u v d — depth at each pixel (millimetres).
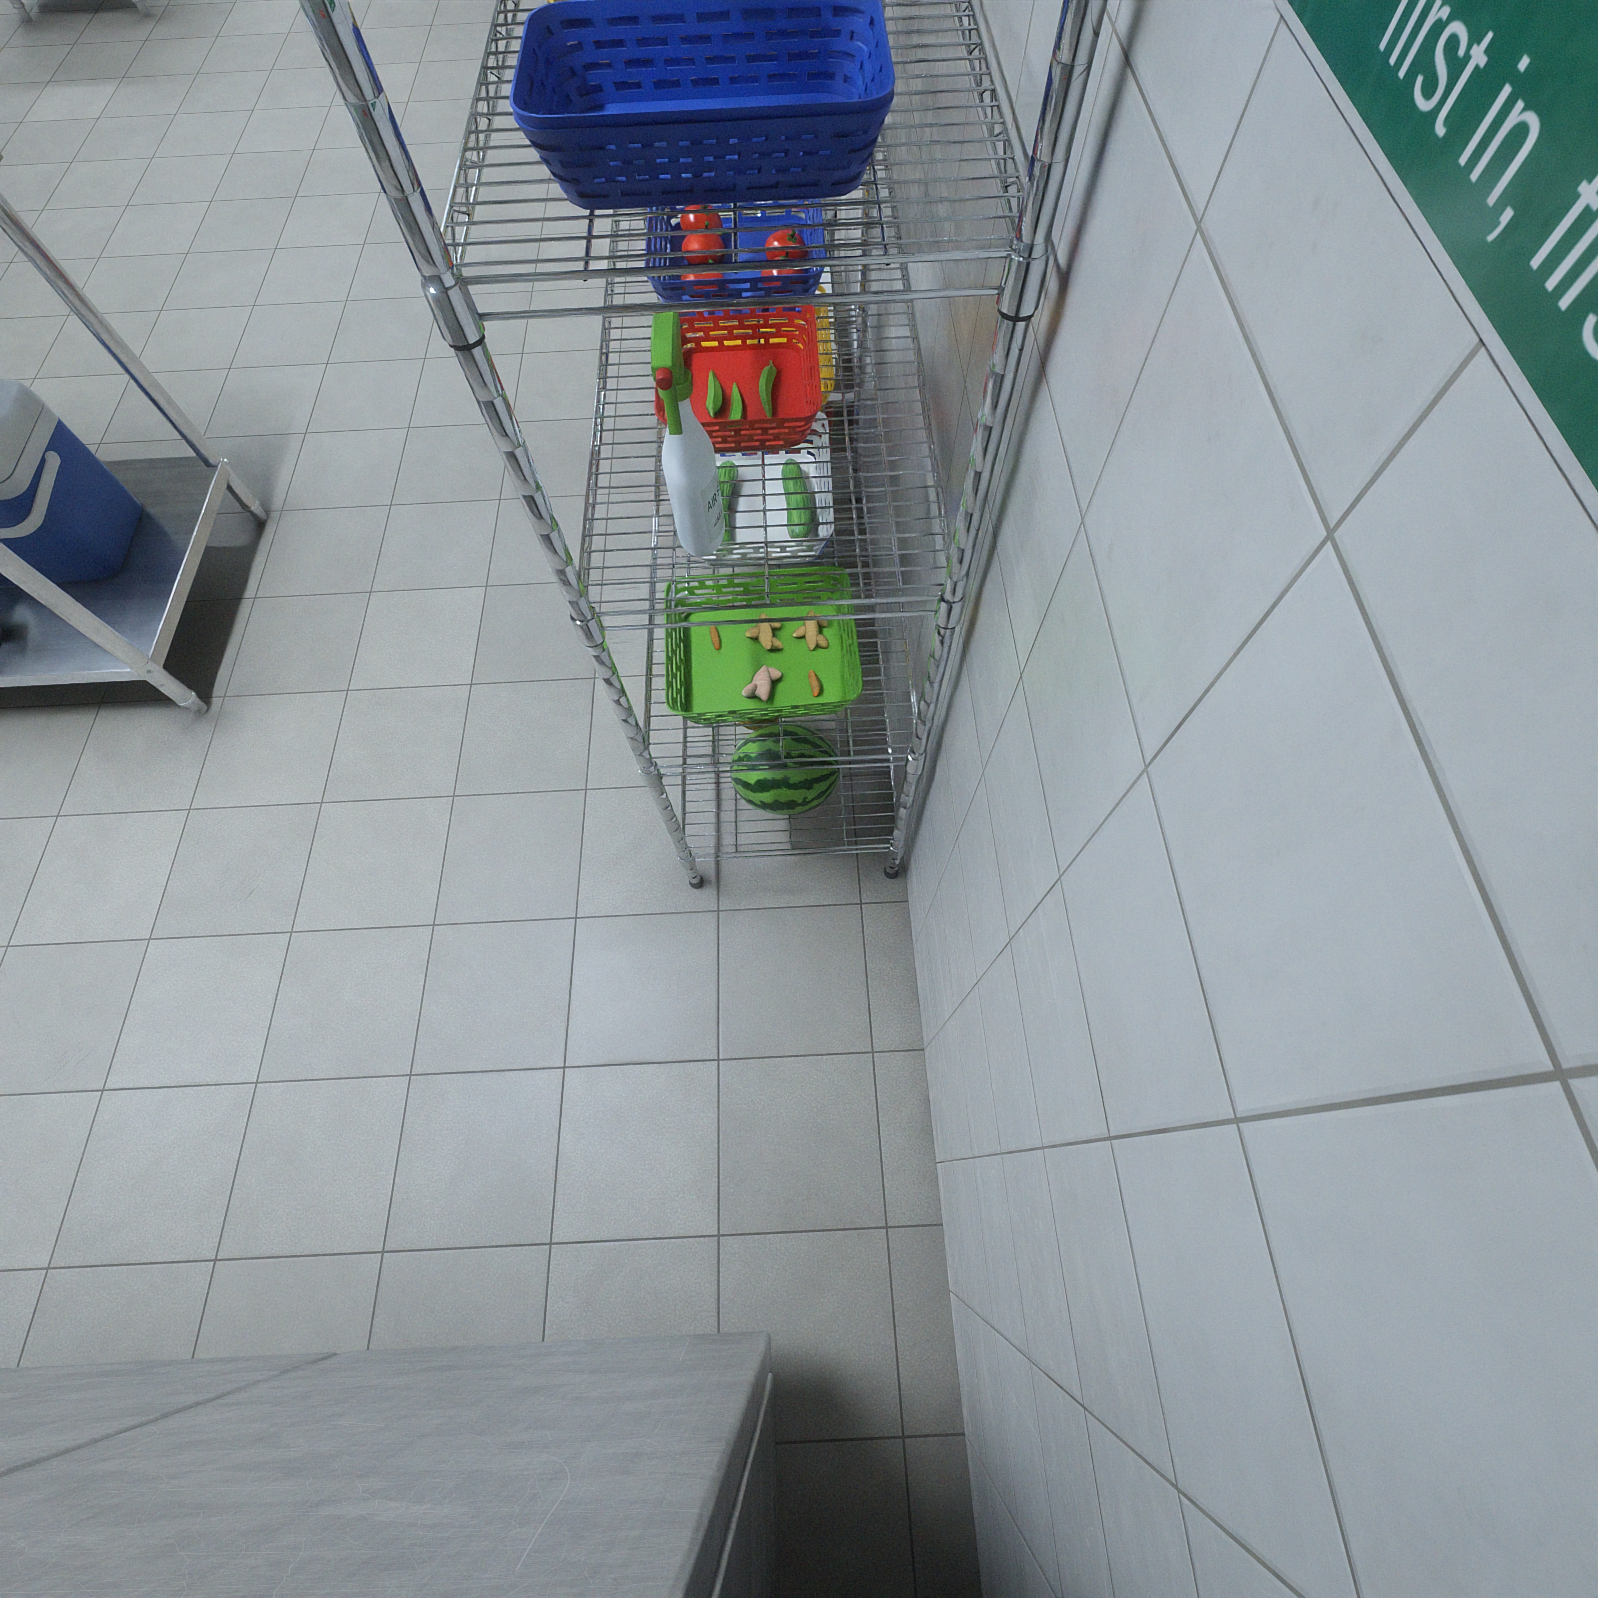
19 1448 796
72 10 3537
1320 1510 356
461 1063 1588
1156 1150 510
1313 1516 361
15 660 1788
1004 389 662
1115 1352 602
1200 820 432
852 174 588
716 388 1043
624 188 587
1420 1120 285
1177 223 424
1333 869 325
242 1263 1449
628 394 2400
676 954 1671
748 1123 1529
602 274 574
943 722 1187
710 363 1084
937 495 1014
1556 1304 235
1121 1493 604
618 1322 1397
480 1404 877
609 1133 1527
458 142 3010
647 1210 1470
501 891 1740
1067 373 599
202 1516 596
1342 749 316
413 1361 1127
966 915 1087
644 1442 719
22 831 1829
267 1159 1522
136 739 1926
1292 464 338
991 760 900
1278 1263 379
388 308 2600
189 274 2702
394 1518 575
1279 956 365
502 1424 797
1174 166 425
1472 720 254
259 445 2345
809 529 1411
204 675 2001
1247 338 366
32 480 1675
